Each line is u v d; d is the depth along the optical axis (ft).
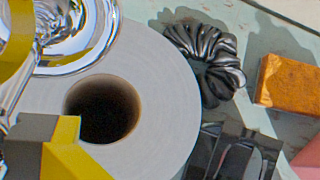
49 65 0.740
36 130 0.366
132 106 1.097
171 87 0.994
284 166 1.894
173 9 1.775
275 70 1.820
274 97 1.802
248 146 1.806
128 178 0.931
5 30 0.700
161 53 0.994
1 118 0.394
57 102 0.892
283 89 1.824
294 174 1.909
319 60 2.039
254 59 1.899
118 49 0.956
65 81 0.903
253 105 1.869
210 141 1.745
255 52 1.905
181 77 1.007
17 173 0.358
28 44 0.341
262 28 1.935
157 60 0.988
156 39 0.994
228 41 1.775
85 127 1.581
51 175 0.348
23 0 0.328
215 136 1.756
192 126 1.003
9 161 0.352
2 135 0.380
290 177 1.899
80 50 0.751
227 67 1.747
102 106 1.561
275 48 1.949
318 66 2.032
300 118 1.957
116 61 0.951
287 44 1.978
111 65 0.945
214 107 1.725
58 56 0.743
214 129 1.618
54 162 0.342
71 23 0.726
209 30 1.754
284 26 1.983
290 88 1.839
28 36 0.339
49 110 0.884
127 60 0.961
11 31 0.333
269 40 1.942
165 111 0.981
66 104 0.970
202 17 1.823
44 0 0.682
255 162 1.840
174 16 1.773
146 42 0.983
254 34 1.914
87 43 0.751
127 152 0.936
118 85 1.035
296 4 1.908
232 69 1.758
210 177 1.414
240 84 1.788
